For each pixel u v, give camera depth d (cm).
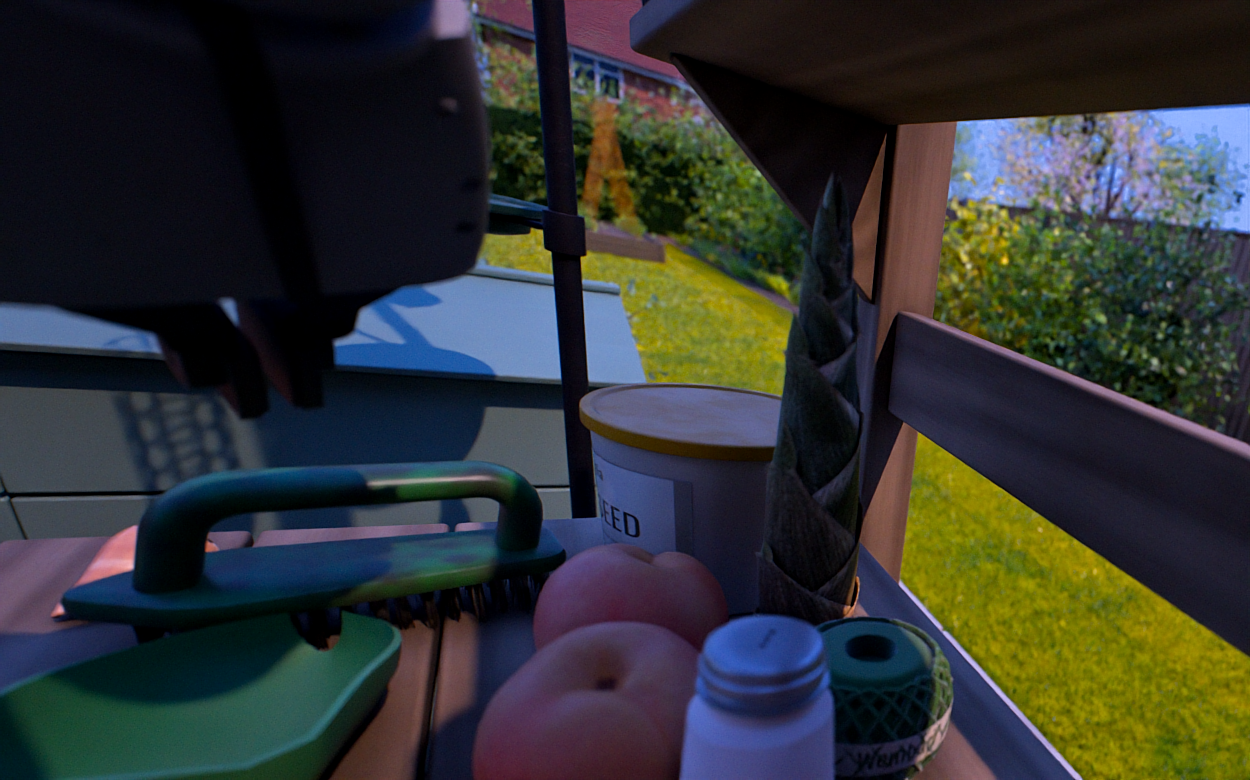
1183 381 440.0
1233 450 27.2
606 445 36.5
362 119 15.3
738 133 40.7
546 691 23.0
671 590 30.5
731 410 42.9
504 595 36.4
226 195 15.1
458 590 35.8
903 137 45.5
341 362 85.9
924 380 47.5
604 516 39.0
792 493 32.8
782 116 41.7
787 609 34.9
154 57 12.3
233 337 20.1
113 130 13.0
